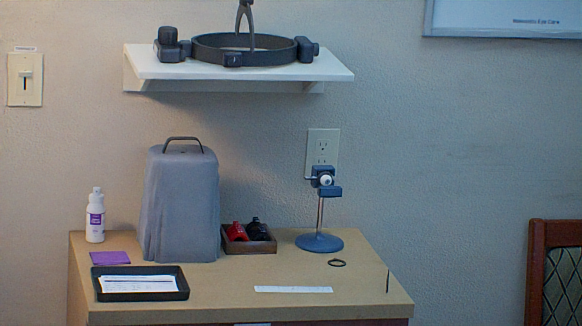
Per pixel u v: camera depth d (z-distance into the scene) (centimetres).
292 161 324.0
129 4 305.5
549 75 330.6
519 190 337.9
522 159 335.6
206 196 300.6
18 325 322.4
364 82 321.8
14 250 316.8
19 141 309.6
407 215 333.9
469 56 325.1
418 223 335.1
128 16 306.2
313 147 323.4
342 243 317.5
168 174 297.7
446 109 327.8
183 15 308.6
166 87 311.4
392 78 322.8
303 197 327.2
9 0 300.0
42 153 311.5
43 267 319.4
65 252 319.4
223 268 301.8
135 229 321.2
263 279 297.6
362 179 328.8
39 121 309.2
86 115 310.9
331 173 315.6
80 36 305.4
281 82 316.5
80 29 304.9
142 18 307.0
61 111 309.5
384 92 323.5
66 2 302.6
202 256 303.6
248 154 321.3
